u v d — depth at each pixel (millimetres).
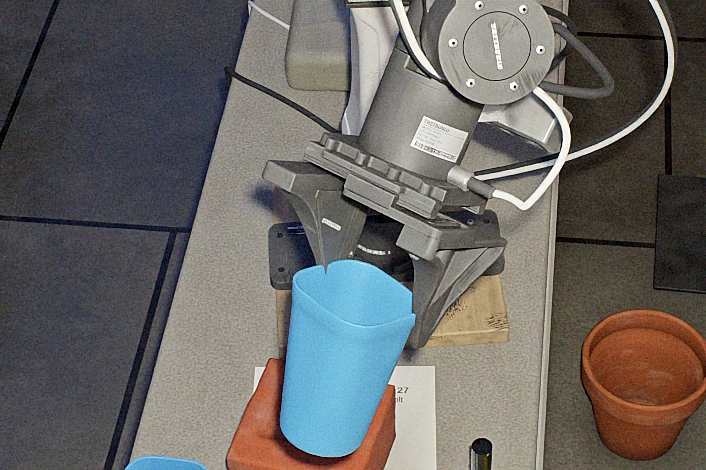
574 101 2437
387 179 829
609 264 2207
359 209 931
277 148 1515
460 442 1275
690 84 2455
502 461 1261
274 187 1454
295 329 901
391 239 1337
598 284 2183
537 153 1498
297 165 876
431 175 853
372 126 858
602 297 2166
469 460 1262
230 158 1508
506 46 773
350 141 868
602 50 2517
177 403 1311
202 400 1312
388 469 1257
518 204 846
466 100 846
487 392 1308
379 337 880
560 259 2216
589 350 1934
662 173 2325
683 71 2476
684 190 2292
